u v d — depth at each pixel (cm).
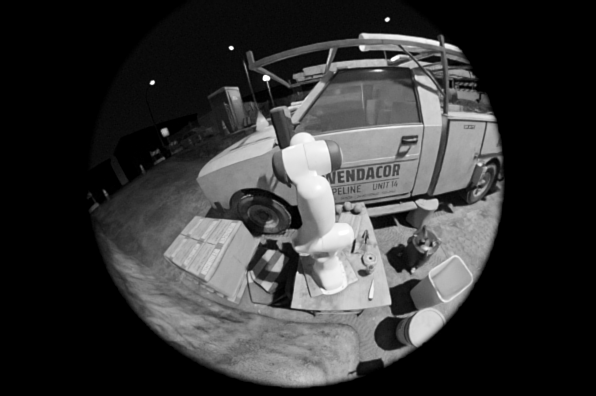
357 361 43.1
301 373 29.6
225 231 142.0
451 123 74.6
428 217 120.9
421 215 125.5
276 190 150.1
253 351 45.8
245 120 536.2
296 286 63.2
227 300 114.3
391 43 62.5
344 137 108.8
